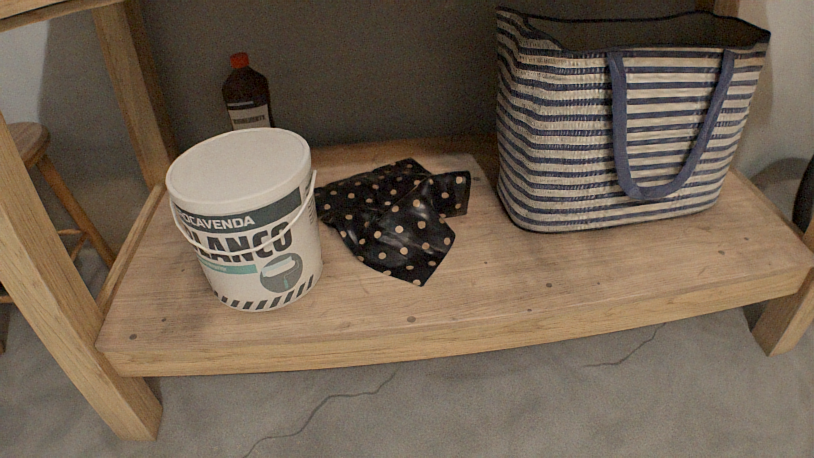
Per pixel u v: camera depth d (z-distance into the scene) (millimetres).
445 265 709
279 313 647
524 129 668
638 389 773
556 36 719
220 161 612
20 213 479
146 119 892
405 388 819
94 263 1127
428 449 722
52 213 1117
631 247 714
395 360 673
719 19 697
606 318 667
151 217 895
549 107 622
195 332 622
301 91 1007
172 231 810
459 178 745
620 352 843
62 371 850
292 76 986
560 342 876
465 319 624
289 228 586
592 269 682
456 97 1046
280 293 640
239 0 881
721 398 731
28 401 784
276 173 578
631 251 707
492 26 958
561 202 709
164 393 817
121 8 761
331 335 619
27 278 505
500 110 720
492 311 631
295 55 960
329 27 933
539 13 947
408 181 876
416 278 684
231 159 614
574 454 691
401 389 818
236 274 604
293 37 938
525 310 628
